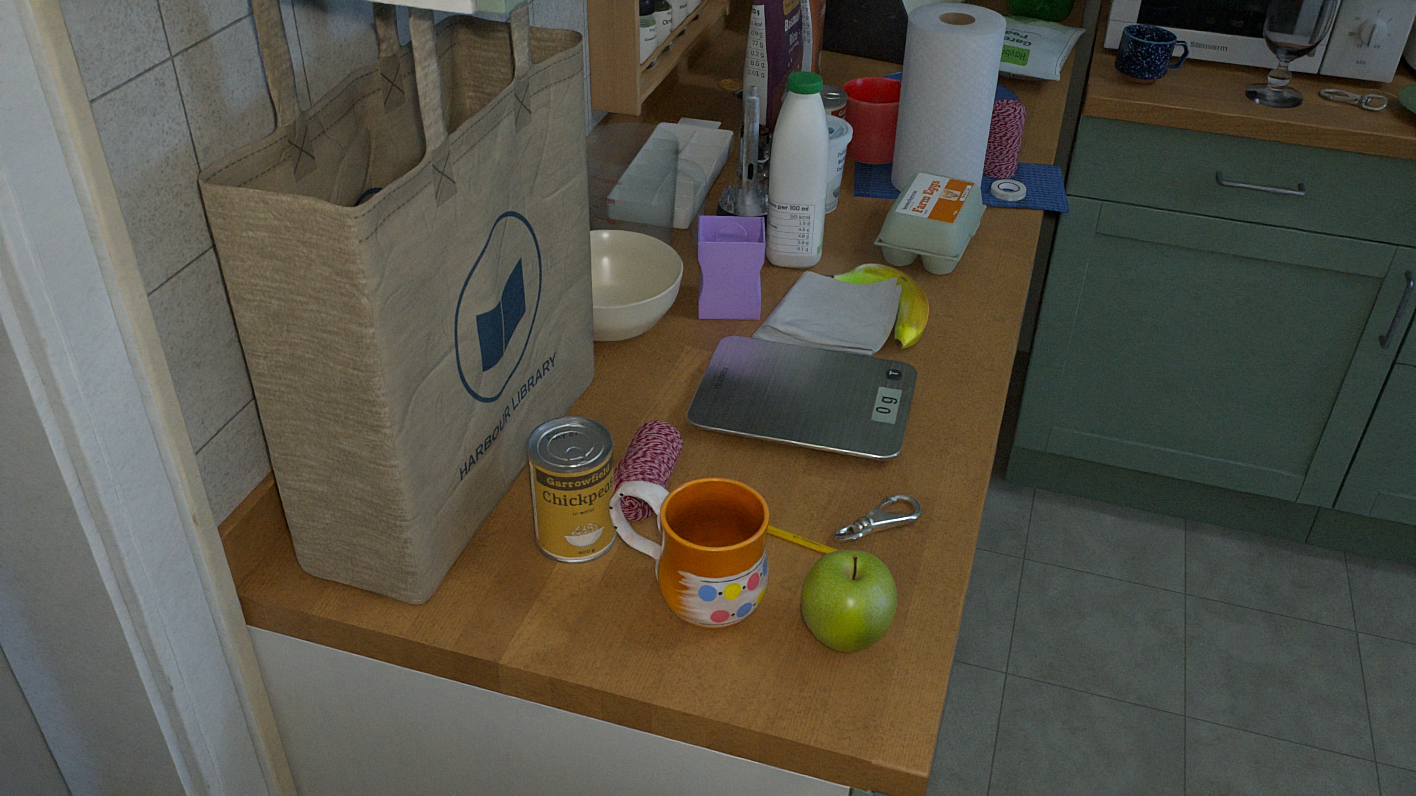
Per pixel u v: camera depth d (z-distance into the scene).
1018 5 2.226
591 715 1.006
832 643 0.993
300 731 1.156
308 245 0.852
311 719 1.138
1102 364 2.306
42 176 0.773
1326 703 2.144
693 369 1.342
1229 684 2.174
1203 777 2.015
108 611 0.946
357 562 1.036
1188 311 2.193
